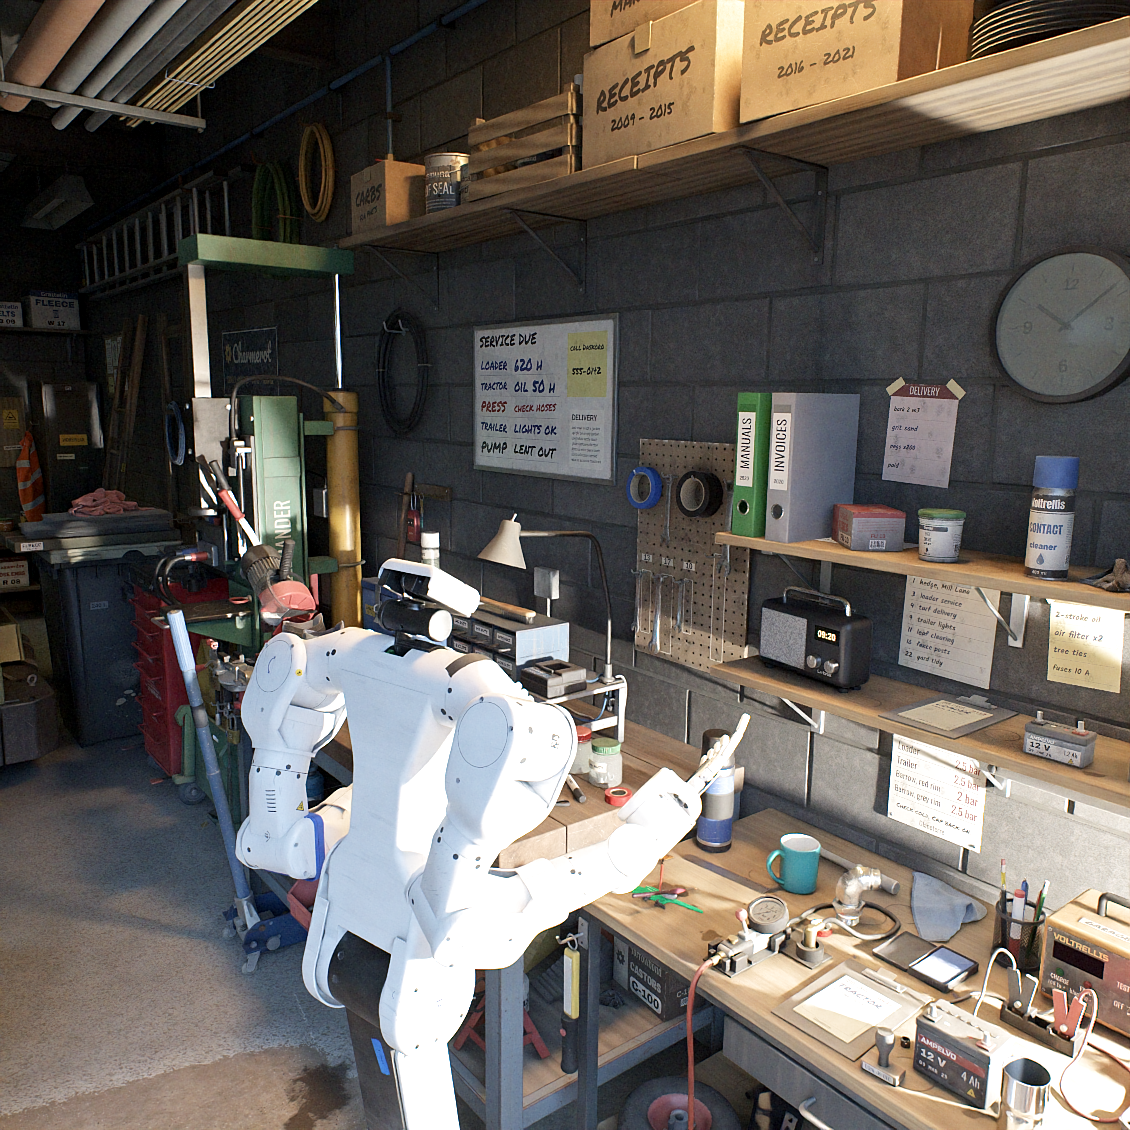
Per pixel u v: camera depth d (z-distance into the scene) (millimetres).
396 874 1316
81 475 7331
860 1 1624
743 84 1810
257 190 4282
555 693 2363
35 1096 2399
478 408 3179
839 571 2109
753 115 1802
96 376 7452
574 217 2625
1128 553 1634
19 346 7402
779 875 1943
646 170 2073
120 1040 2610
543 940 2625
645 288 2506
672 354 2451
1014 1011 1518
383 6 3426
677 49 1941
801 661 1986
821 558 1840
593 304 2677
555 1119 2344
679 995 2389
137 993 2816
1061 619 1732
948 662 1918
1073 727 1578
